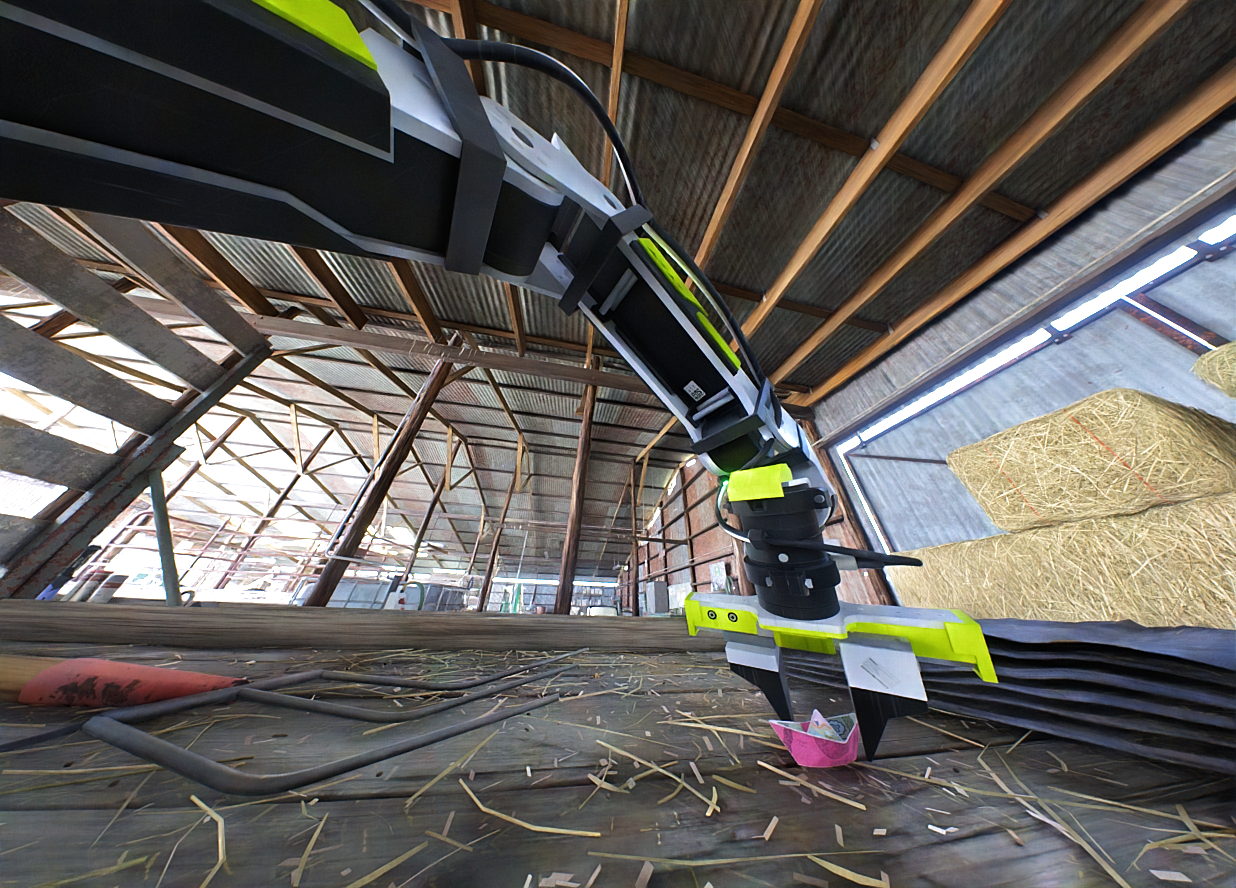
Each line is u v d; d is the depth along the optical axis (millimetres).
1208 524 586
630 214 173
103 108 65
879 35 1381
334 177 97
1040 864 105
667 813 133
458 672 387
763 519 200
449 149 105
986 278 2223
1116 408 736
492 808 132
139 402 925
